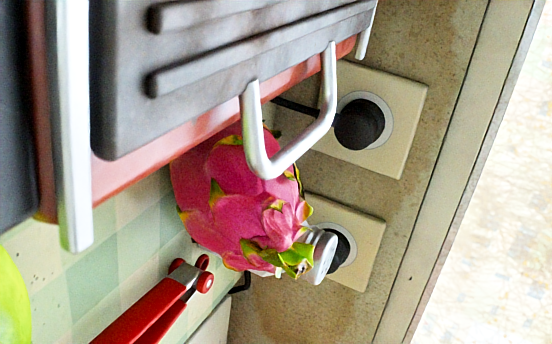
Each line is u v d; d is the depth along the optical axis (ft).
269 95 0.728
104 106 0.383
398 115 1.300
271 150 0.941
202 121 0.572
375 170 1.398
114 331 0.957
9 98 0.335
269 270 0.876
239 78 0.559
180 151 0.558
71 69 0.337
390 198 1.448
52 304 0.818
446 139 1.329
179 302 1.134
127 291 1.032
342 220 1.517
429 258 1.508
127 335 0.955
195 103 0.492
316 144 1.443
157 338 1.062
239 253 0.866
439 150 1.347
